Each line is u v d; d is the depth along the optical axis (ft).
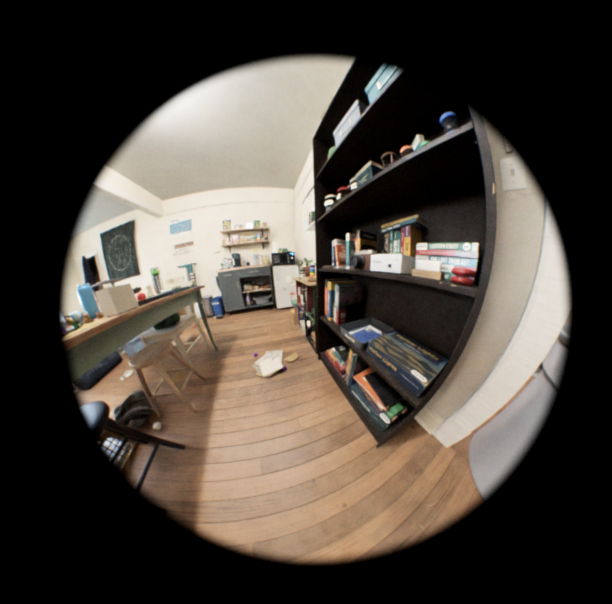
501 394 0.464
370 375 1.992
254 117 1.500
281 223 7.548
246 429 1.551
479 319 0.826
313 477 0.939
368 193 1.112
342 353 2.922
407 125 0.482
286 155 3.673
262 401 2.173
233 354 3.592
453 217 0.799
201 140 1.617
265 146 2.923
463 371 0.980
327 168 1.557
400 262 1.001
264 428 1.629
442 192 0.700
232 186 5.187
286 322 5.991
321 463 1.130
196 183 3.732
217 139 1.875
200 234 5.654
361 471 0.960
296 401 2.238
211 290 7.128
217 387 2.310
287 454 1.248
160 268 4.991
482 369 0.751
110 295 0.509
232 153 2.813
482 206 0.481
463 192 0.553
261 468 0.992
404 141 0.717
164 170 1.916
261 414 1.888
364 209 1.570
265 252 7.850
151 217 3.556
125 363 1.868
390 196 1.086
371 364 1.441
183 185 3.391
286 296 7.593
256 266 6.489
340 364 2.752
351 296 2.457
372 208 1.498
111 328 0.504
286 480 0.881
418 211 1.165
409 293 1.650
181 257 5.534
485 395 0.630
